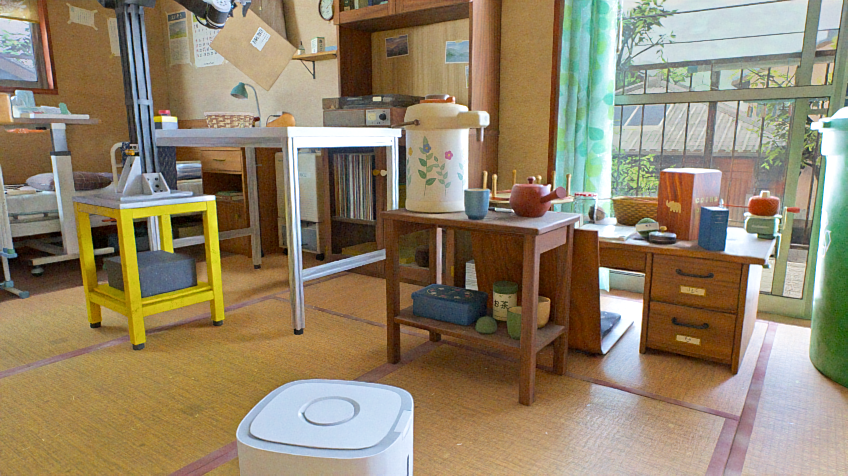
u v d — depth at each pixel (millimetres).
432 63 2628
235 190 3389
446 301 1521
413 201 1522
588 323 1600
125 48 1757
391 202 2200
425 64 2653
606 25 2203
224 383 1497
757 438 1215
